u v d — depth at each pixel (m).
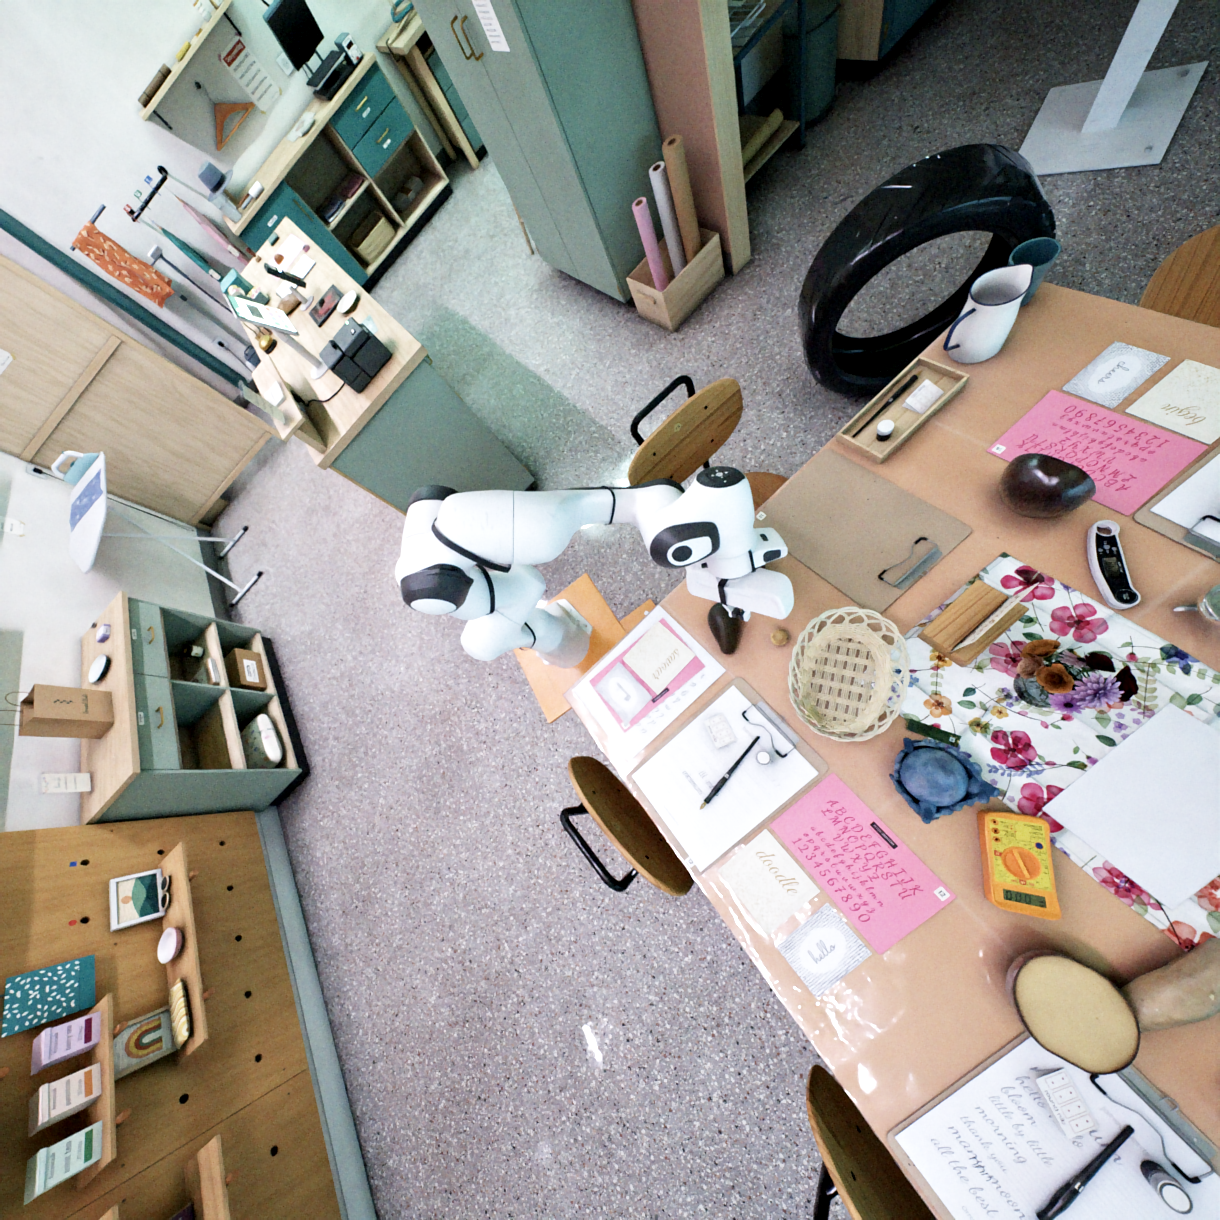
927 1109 0.654
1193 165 1.529
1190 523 0.714
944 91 2.036
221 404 3.381
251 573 3.410
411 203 3.882
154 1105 1.439
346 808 2.315
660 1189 1.345
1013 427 0.862
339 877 2.204
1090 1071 0.560
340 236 3.940
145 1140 1.378
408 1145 1.694
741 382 2.046
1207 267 1.014
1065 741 0.706
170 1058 1.536
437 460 1.912
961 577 0.829
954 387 0.907
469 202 3.646
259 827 2.390
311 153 3.525
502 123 2.019
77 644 2.370
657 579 1.938
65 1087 1.259
